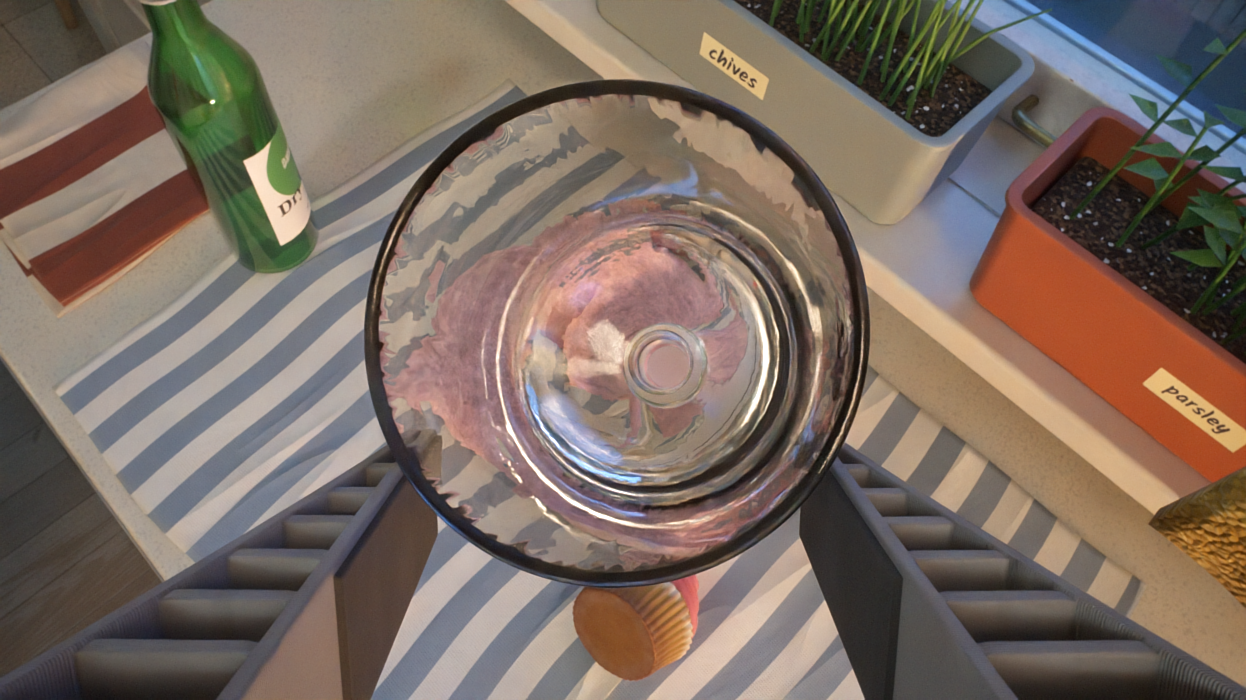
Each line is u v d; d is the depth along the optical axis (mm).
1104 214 470
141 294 626
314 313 625
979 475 591
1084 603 91
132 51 720
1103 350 458
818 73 479
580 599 492
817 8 536
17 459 1491
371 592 110
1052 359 494
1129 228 448
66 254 633
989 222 542
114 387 589
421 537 138
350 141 704
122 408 582
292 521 112
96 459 566
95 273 626
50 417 578
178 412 583
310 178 684
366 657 108
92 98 704
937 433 605
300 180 606
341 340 616
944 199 549
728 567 553
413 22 773
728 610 540
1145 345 435
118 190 664
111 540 1434
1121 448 472
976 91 509
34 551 1418
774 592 547
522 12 638
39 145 680
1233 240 398
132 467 563
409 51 755
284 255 647
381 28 767
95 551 1424
